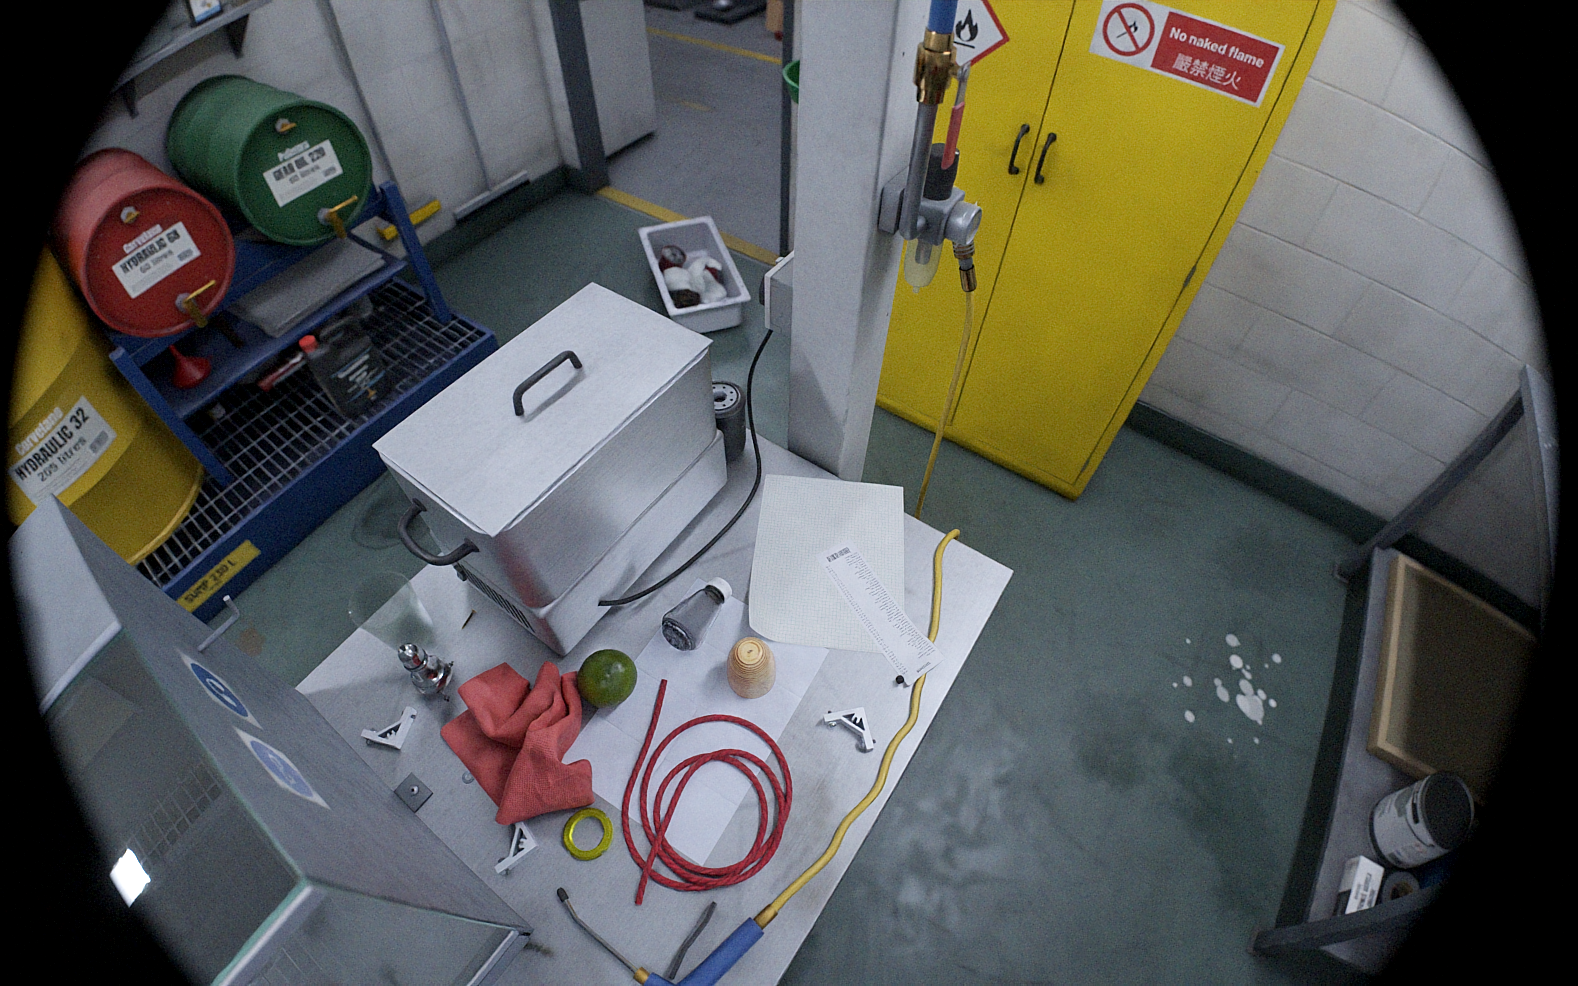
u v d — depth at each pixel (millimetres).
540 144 2953
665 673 854
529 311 2623
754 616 886
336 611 1822
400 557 1935
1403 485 1818
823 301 829
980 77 1399
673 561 955
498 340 2518
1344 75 1297
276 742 511
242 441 2186
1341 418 1822
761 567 950
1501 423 1354
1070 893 1429
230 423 2237
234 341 1858
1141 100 1244
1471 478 1662
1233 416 2038
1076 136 1368
